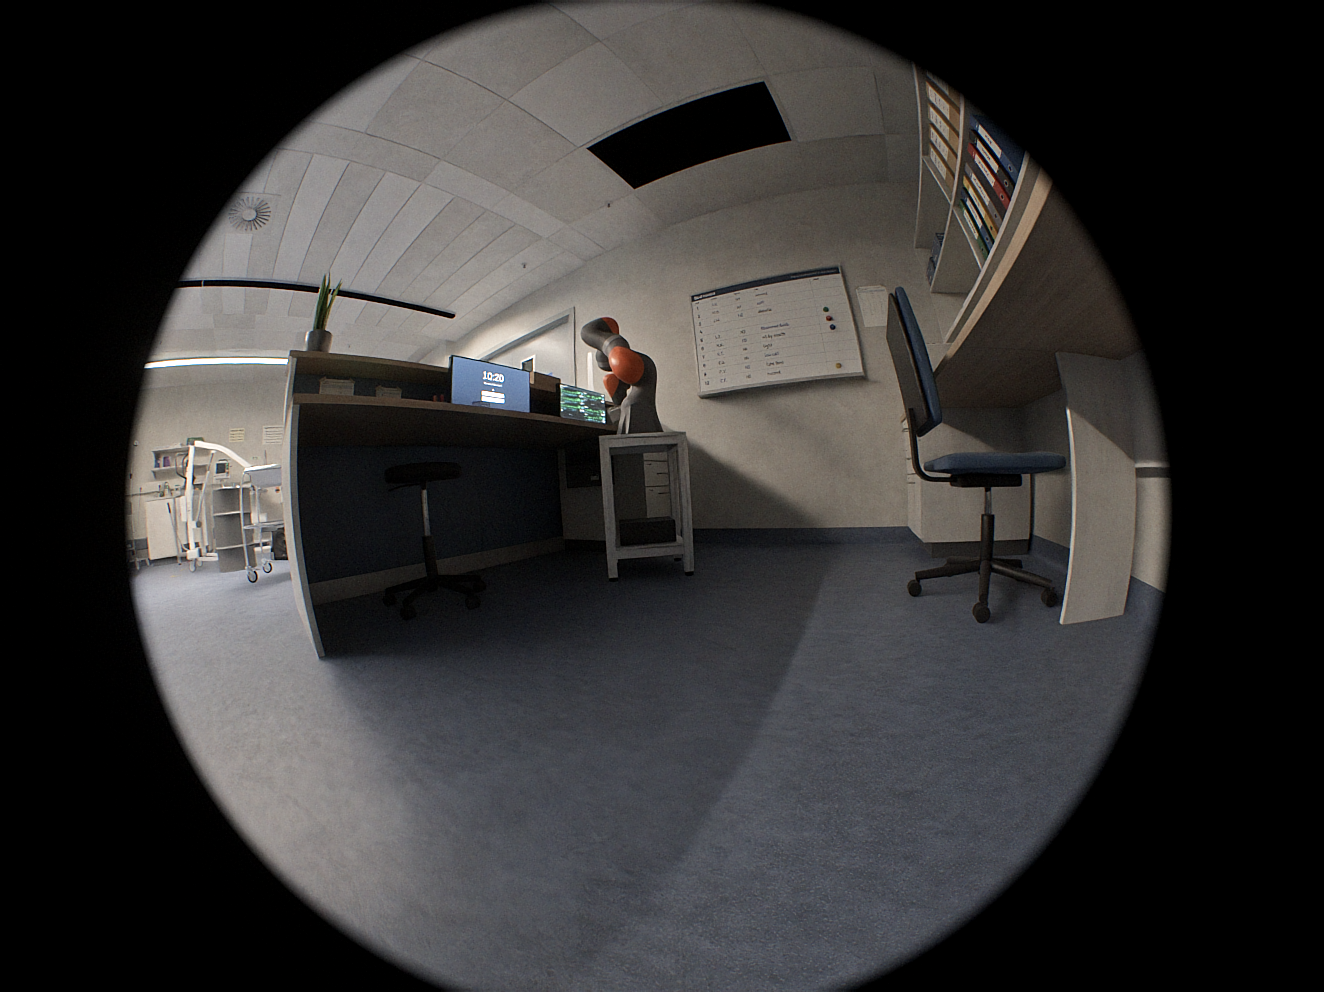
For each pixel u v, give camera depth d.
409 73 0.461
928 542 1.505
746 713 0.573
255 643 0.659
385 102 0.587
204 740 0.183
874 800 0.301
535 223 2.212
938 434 1.352
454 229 2.029
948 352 0.714
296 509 0.686
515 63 0.665
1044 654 0.423
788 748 0.456
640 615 1.158
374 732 0.459
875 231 1.652
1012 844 0.113
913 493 1.619
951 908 0.088
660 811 0.360
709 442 2.482
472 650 0.884
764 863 0.252
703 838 0.306
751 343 2.236
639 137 1.406
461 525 1.923
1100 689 0.214
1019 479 0.712
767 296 2.130
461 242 2.225
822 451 2.095
